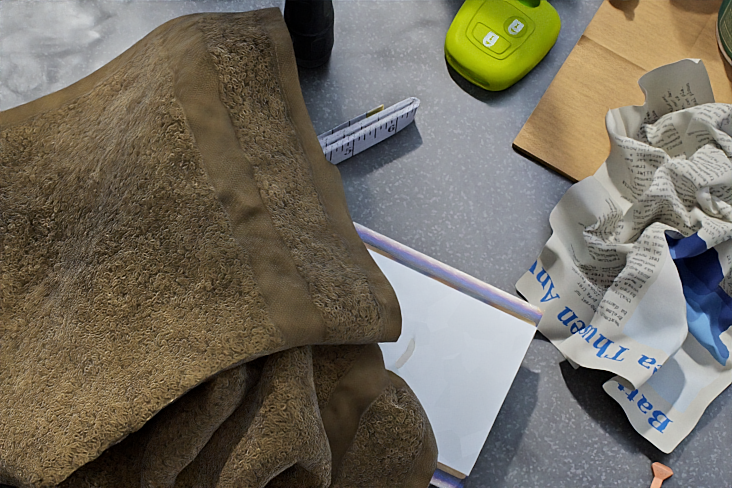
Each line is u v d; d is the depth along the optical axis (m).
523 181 0.832
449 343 0.760
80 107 0.824
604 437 0.784
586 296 0.791
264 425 0.708
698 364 0.797
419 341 0.760
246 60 0.773
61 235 0.777
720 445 0.786
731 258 0.789
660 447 0.773
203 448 0.735
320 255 0.732
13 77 0.840
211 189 0.743
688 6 0.868
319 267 0.725
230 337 0.696
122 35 0.852
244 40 0.779
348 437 0.733
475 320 0.765
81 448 0.701
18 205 0.791
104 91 0.821
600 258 0.799
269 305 0.704
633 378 0.756
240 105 0.767
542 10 0.849
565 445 0.782
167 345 0.707
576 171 0.830
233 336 0.696
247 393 0.726
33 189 0.798
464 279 0.773
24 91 0.838
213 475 0.728
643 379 0.758
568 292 0.788
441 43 0.858
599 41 0.858
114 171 0.771
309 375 0.716
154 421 0.736
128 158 0.766
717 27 0.861
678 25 0.864
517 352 0.760
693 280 0.795
